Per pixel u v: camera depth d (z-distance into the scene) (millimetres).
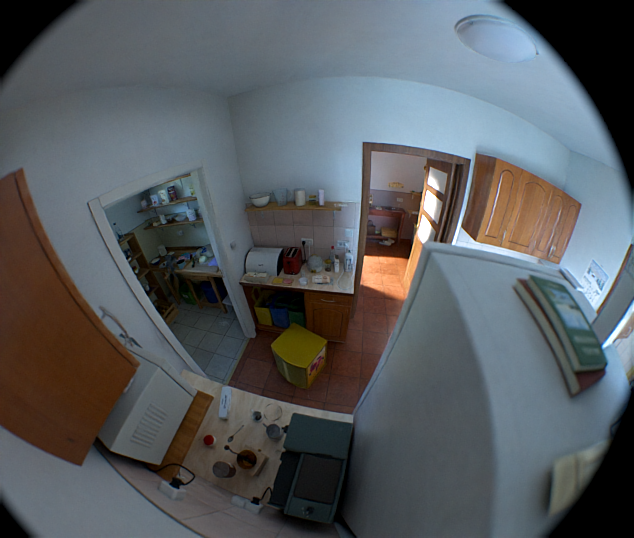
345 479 729
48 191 364
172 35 271
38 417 125
